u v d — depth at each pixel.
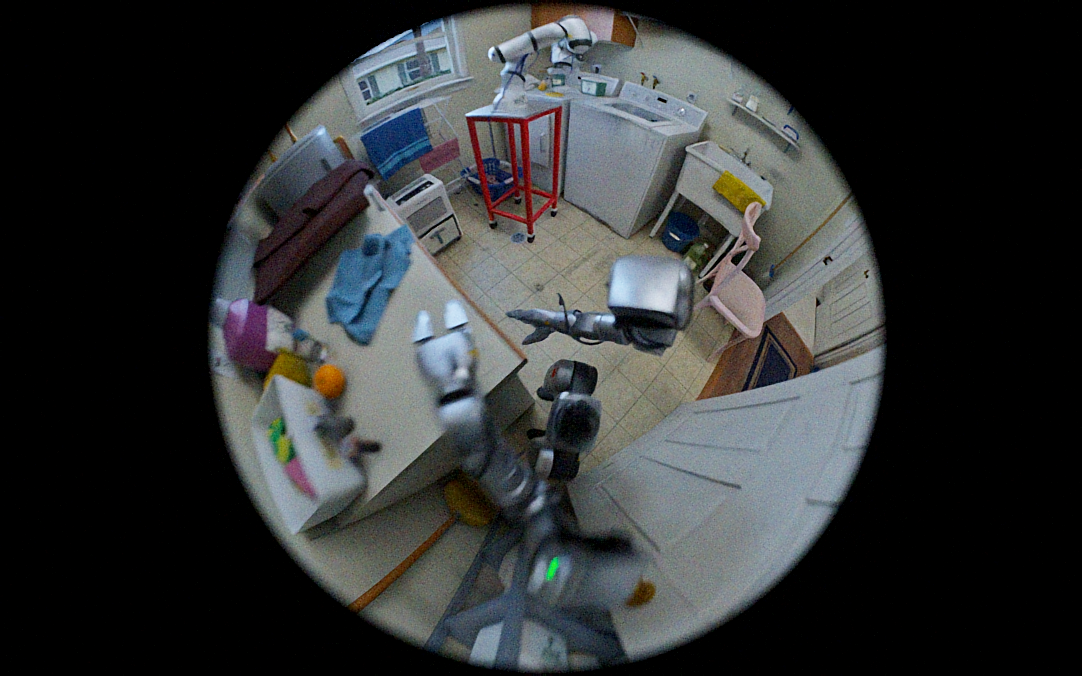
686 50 0.442
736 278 0.972
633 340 0.278
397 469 0.304
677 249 1.560
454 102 1.051
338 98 0.422
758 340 1.355
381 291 0.408
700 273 1.488
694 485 0.446
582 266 1.522
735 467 0.383
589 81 0.907
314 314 0.406
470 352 0.281
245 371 0.224
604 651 0.142
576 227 1.655
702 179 0.936
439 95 0.914
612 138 0.998
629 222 1.450
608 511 0.575
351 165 0.449
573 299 1.432
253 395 0.226
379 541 0.311
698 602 0.118
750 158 0.842
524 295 1.438
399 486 0.365
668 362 1.297
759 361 1.288
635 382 1.257
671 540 0.306
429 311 0.406
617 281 0.190
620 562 0.098
